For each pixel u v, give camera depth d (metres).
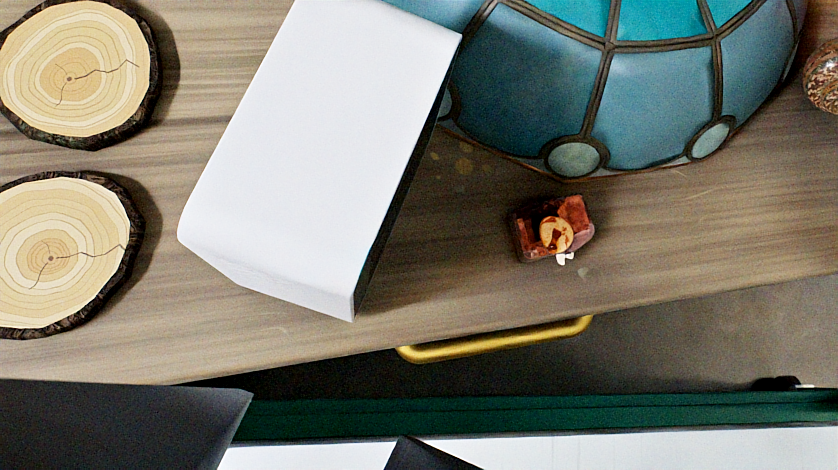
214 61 0.288
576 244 0.297
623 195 0.326
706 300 1.275
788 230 0.346
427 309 0.287
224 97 0.286
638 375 1.202
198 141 0.278
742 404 1.012
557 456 0.357
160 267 0.263
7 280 0.242
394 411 0.889
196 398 0.062
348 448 0.331
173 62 0.283
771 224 0.345
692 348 1.244
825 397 1.069
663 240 0.326
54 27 0.267
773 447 0.392
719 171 0.344
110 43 0.271
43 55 0.263
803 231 0.349
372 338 0.278
